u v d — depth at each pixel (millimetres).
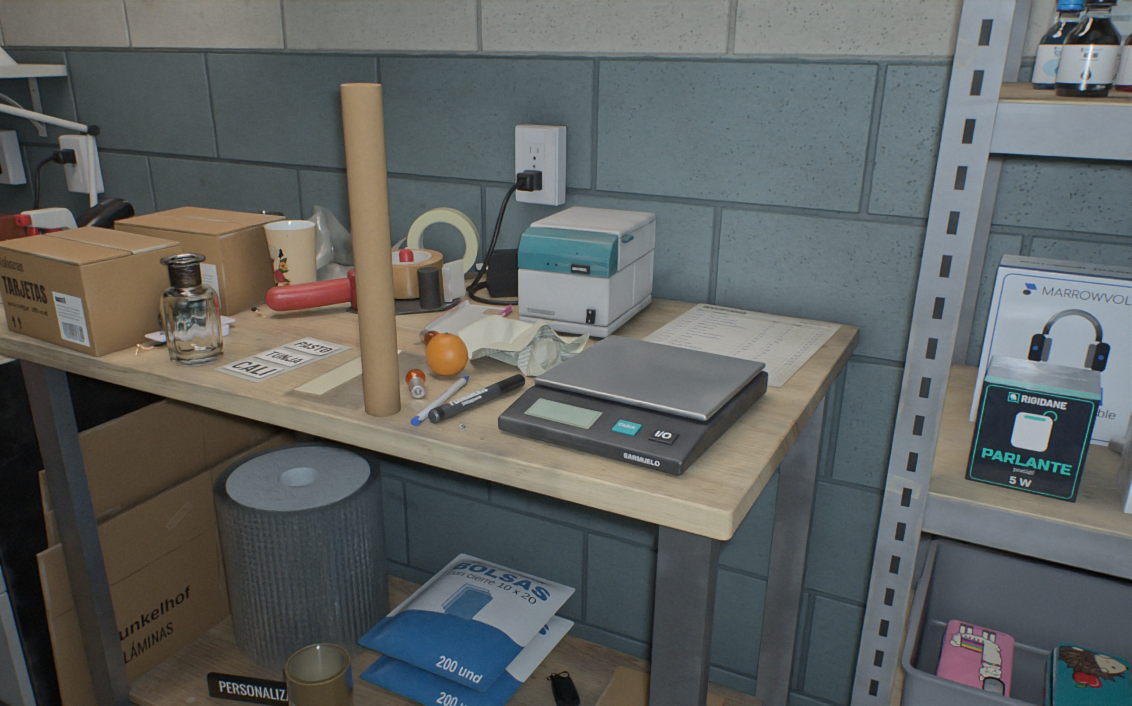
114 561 1444
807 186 1209
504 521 1664
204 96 1678
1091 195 1057
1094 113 684
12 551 1414
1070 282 907
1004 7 688
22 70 1752
